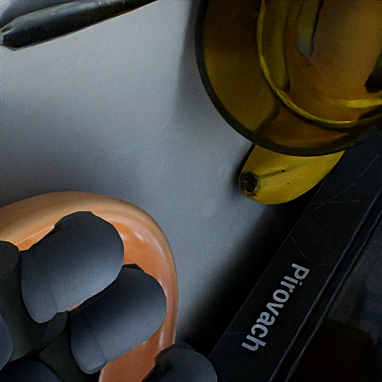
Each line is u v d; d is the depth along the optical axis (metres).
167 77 0.246
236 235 0.356
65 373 0.102
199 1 0.248
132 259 0.229
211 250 0.334
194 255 0.318
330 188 0.375
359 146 0.396
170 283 0.238
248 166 0.322
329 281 0.335
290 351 0.313
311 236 0.353
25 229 0.158
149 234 0.213
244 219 0.359
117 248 0.096
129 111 0.232
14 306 0.090
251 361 0.307
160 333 0.251
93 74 0.209
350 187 0.374
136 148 0.244
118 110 0.226
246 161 0.328
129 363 0.258
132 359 0.257
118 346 0.105
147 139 0.248
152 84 0.239
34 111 0.191
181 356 0.110
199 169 0.293
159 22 0.230
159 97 0.246
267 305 0.326
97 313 0.104
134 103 0.233
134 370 0.259
